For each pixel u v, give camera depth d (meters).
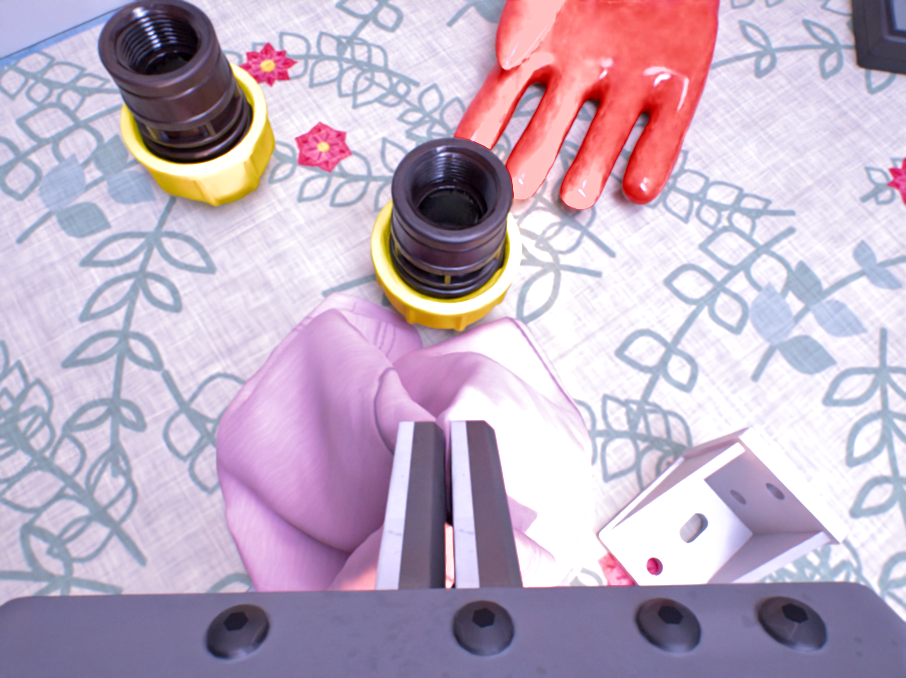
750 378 0.309
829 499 0.290
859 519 0.288
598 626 0.061
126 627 0.062
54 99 0.344
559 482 0.206
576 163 0.321
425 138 0.348
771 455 0.235
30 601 0.065
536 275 0.322
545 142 0.322
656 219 0.337
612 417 0.299
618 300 0.320
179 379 0.295
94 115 0.342
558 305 0.317
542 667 0.057
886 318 0.324
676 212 0.339
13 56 0.353
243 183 0.303
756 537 0.272
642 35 0.345
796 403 0.306
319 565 0.263
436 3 0.381
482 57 0.369
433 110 0.354
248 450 0.258
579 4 0.354
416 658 0.058
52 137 0.336
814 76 0.376
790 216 0.342
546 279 0.322
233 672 0.057
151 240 0.318
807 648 0.058
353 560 0.184
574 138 0.352
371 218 0.329
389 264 0.276
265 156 0.307
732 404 0.304
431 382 0.219
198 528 0.273
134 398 0.291
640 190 0.318
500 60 0.327
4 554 0.266
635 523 0.267
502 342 0.292
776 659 0.058
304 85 0.356
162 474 0.280
